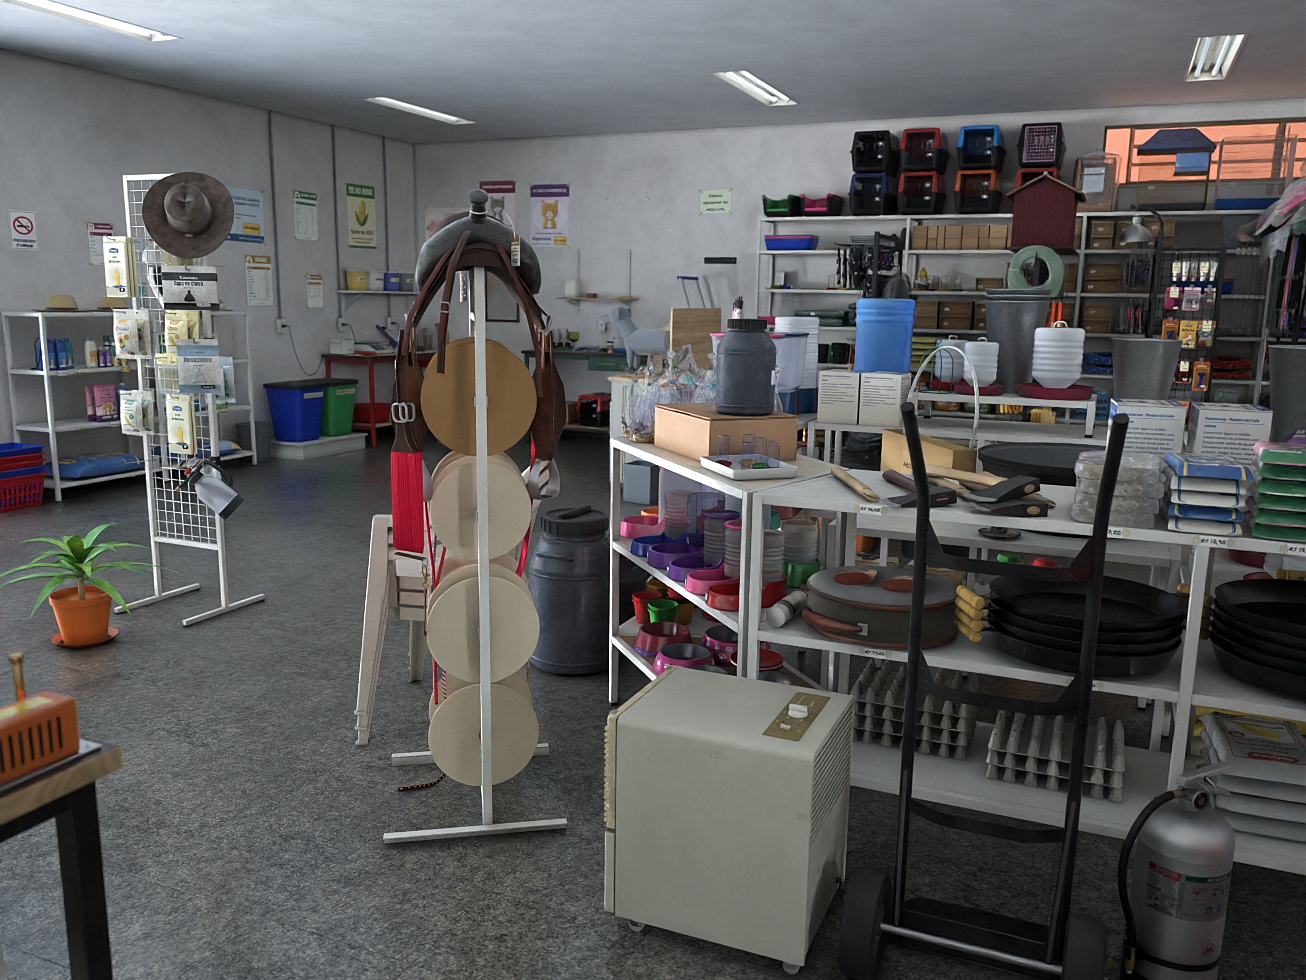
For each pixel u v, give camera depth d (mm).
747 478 2759
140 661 4063
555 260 10408
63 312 6997
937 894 2553
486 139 10474
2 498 6692
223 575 4651
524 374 2698
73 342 7493
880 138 8926
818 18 5777
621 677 3976
